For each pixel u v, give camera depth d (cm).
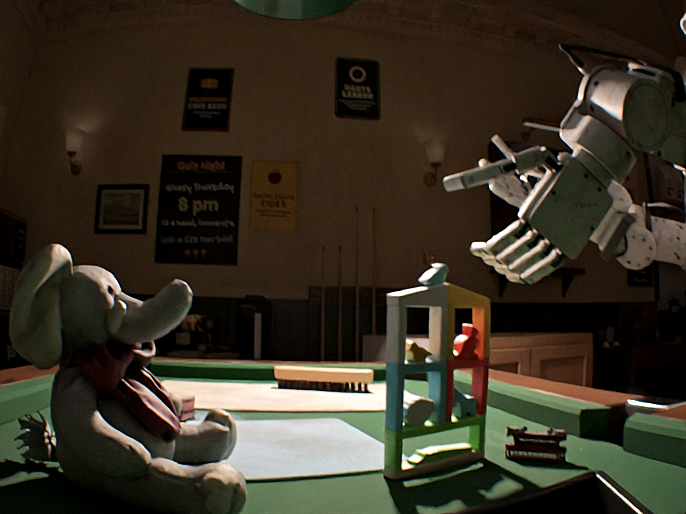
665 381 310.9
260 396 98.1
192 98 284.0
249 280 280.8
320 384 109.0
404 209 300.4
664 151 44.3
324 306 286.0
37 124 264.2
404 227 299.3
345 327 287.7
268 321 261.5
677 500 30.0
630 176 335.7
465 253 304.6
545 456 52.4
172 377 123.3
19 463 36.8
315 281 287.2
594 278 320.4
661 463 41.8
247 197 284.9
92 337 38.0
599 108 45.4
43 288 35.8
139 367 41.8
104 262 266.6
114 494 33.4
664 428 43.1
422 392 111.0
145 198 272.6
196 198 277.8
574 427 61.7
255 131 289.2
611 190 76.7
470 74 318.0
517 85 324.0
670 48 304.3
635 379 320.8
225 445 48.1
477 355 55.6
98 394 37.9
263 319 261.2
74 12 262.6
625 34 309.7
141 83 279.4
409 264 297.7
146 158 276.3
